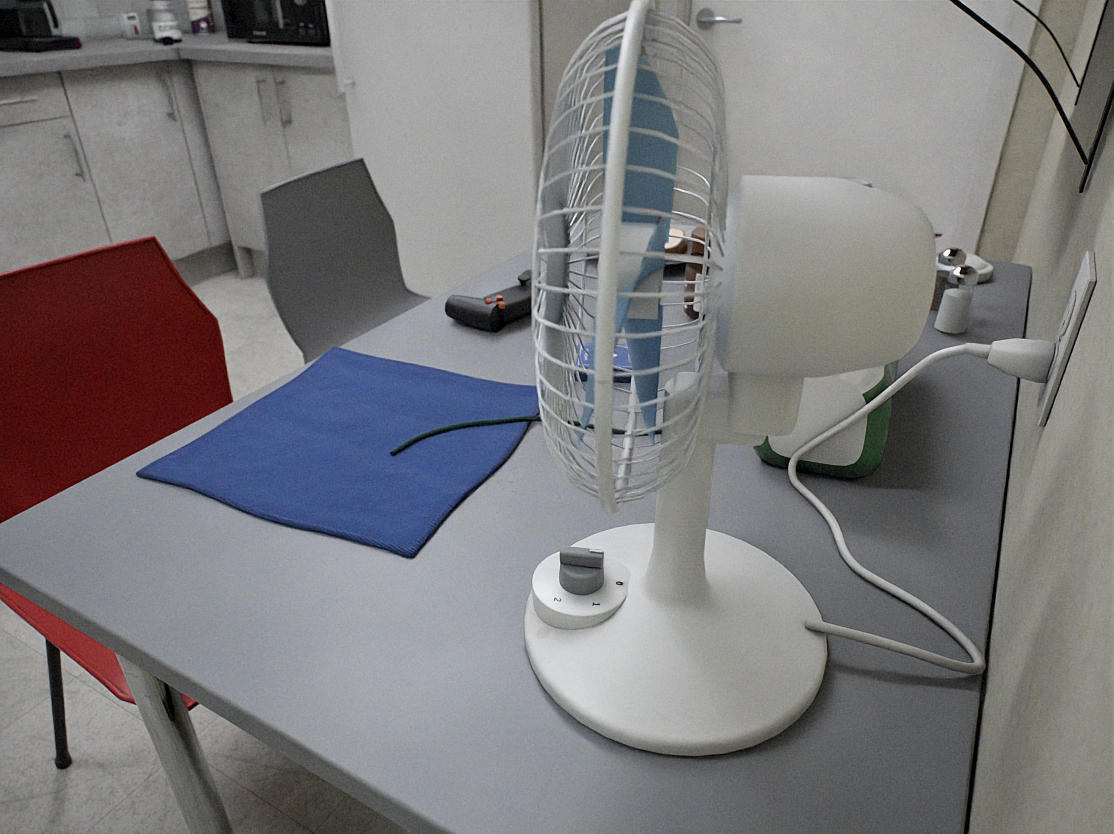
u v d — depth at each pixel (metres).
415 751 0.464
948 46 2.243
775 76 2.510
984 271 1.142
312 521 0.654
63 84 2.576
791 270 0.361
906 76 2.328
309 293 1.518
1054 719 0.306
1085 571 0.323
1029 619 0.419
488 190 2.302
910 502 0.677
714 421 0.443
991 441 0.763
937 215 2.451
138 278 1.140
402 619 0.559
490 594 0.581
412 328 1.018
